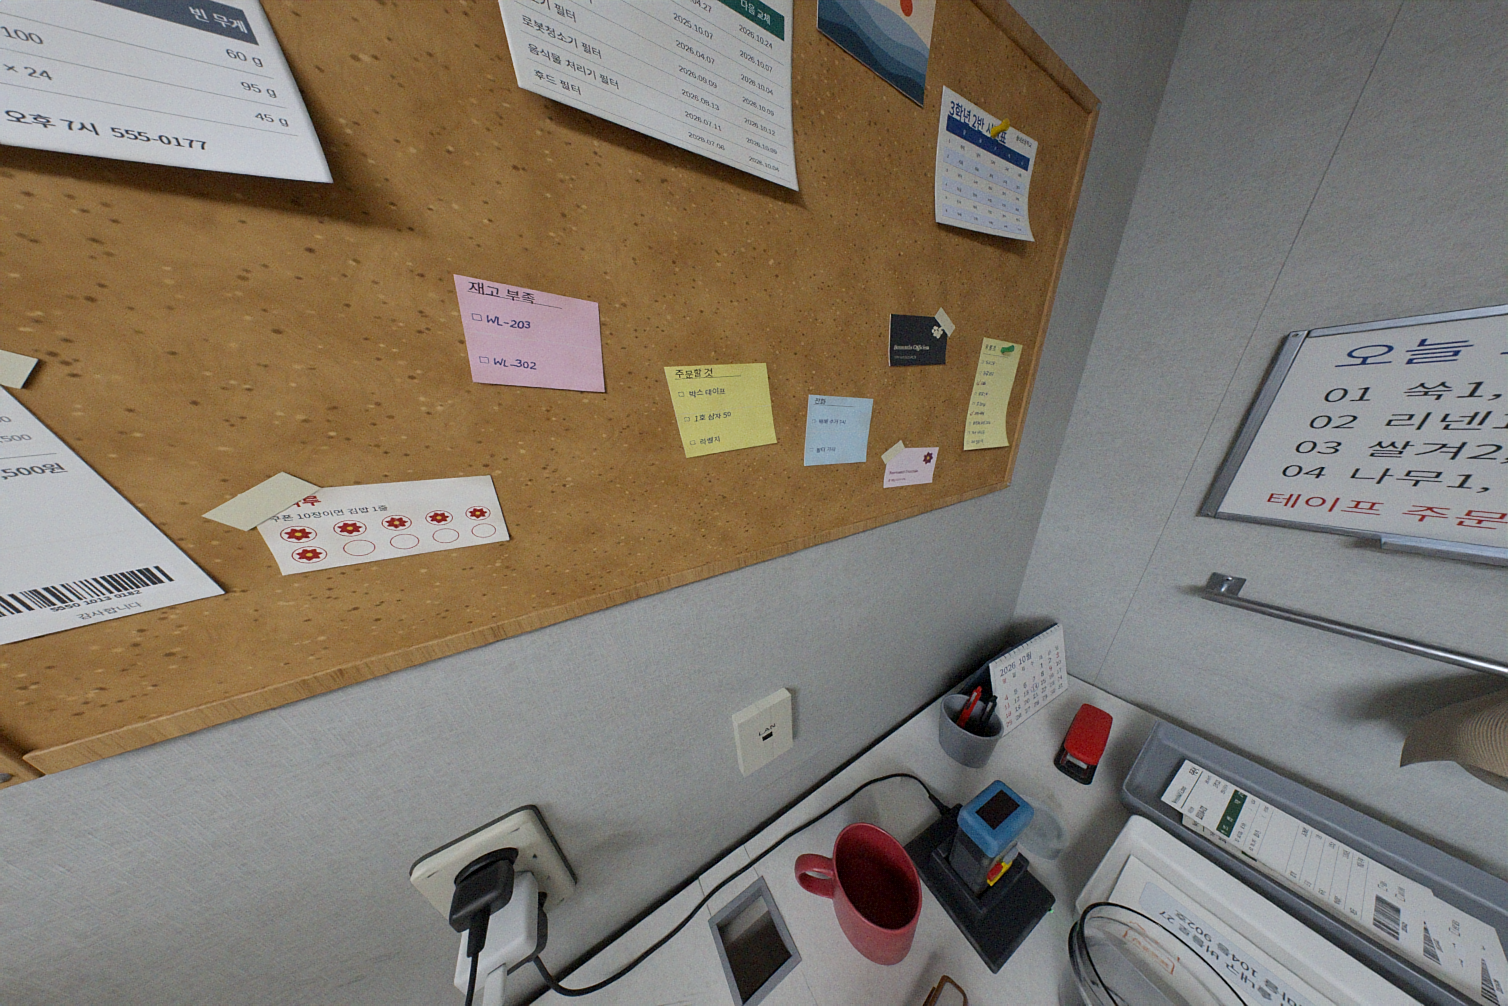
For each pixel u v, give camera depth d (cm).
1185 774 44.3
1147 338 45.6
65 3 9.2
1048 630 56.5
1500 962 29.1
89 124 9.6
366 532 15.5
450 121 13.2
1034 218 33.0
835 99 20.2
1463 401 30.5
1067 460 56.2
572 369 17.6
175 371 11.8
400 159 12.8
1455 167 28.9
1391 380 32.8
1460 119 28.4
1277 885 34.4
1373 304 33.1
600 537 21.0
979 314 33.1
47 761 12.7
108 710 13.3
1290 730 44.0
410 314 14.2
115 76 9.7
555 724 24.5
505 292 15.4
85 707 13.0
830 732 45.8
